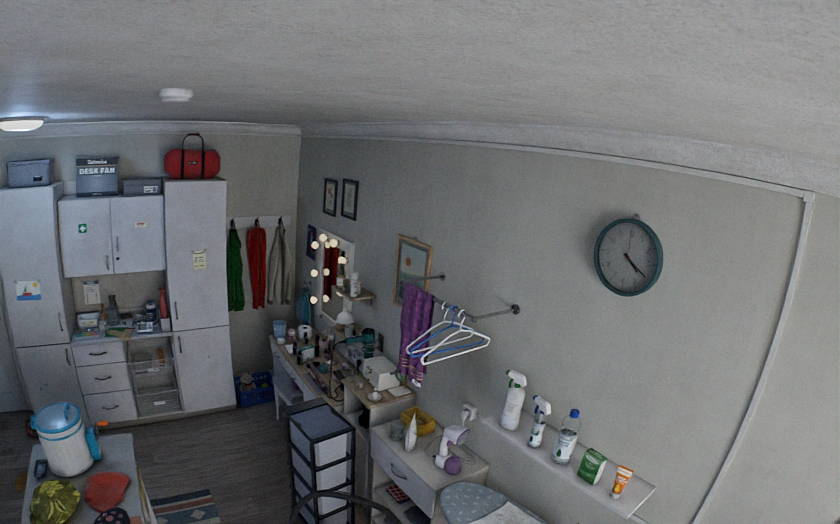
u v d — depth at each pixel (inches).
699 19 12.11
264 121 129.50
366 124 111.65
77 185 104.63
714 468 47.56
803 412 37.89
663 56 17.79
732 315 46.67
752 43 12.46
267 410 148.76
